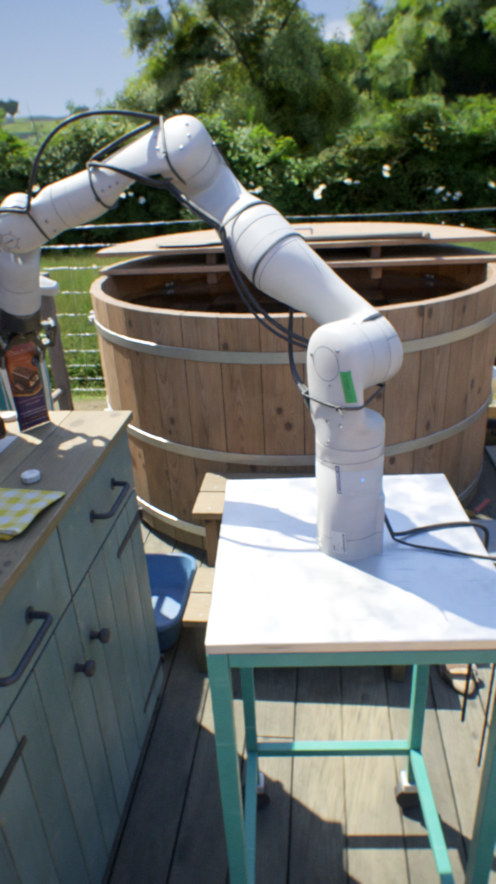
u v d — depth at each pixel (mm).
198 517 1851
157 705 1710
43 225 973
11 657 869
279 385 1935
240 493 1035
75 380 4302
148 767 1535
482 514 2365
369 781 1472
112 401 2454
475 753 1527
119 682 1334
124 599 1368
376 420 781
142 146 894
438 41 41586
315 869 1296
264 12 10011
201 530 2271
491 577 801
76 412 1388
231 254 840
